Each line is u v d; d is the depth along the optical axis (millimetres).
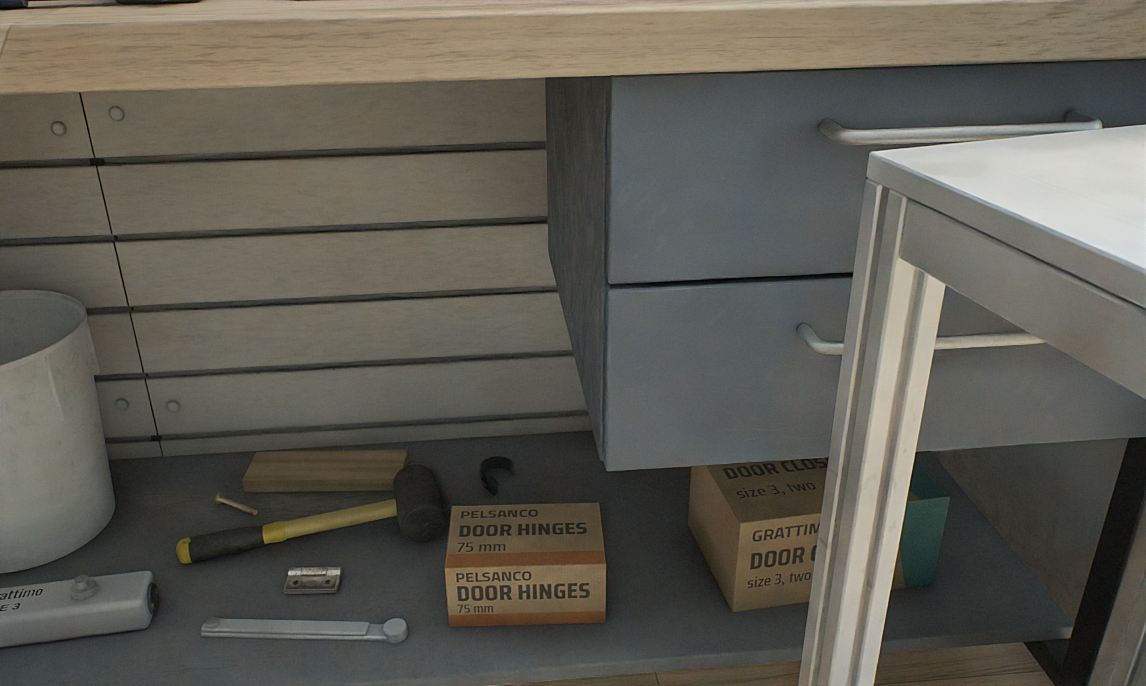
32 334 1212
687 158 659
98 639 1019
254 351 1311
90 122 1159
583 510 1081
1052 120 672
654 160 658
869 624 686
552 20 582
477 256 1281
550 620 1028
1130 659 852
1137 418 793
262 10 603
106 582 1039
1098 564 913
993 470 1337
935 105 659
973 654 1264
